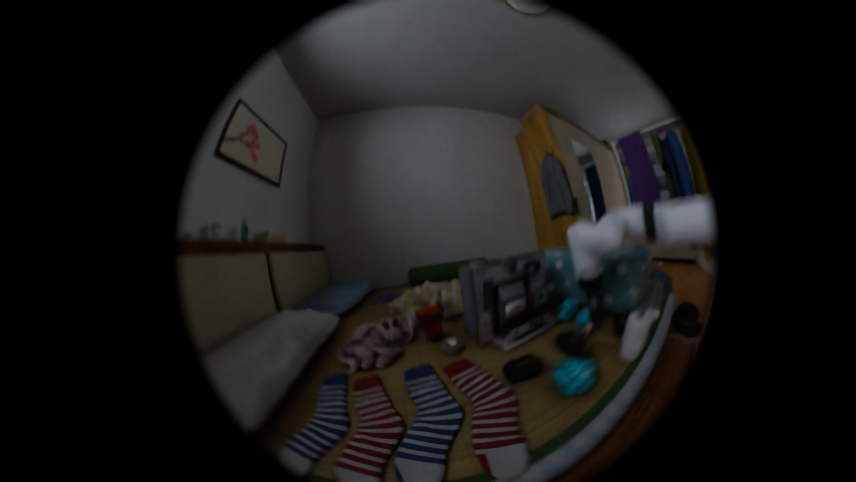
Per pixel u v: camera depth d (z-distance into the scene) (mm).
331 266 1347
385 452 115
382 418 187
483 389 253
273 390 130
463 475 81
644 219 176
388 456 109
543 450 92
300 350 284
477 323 417
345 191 1352
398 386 287
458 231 1605
